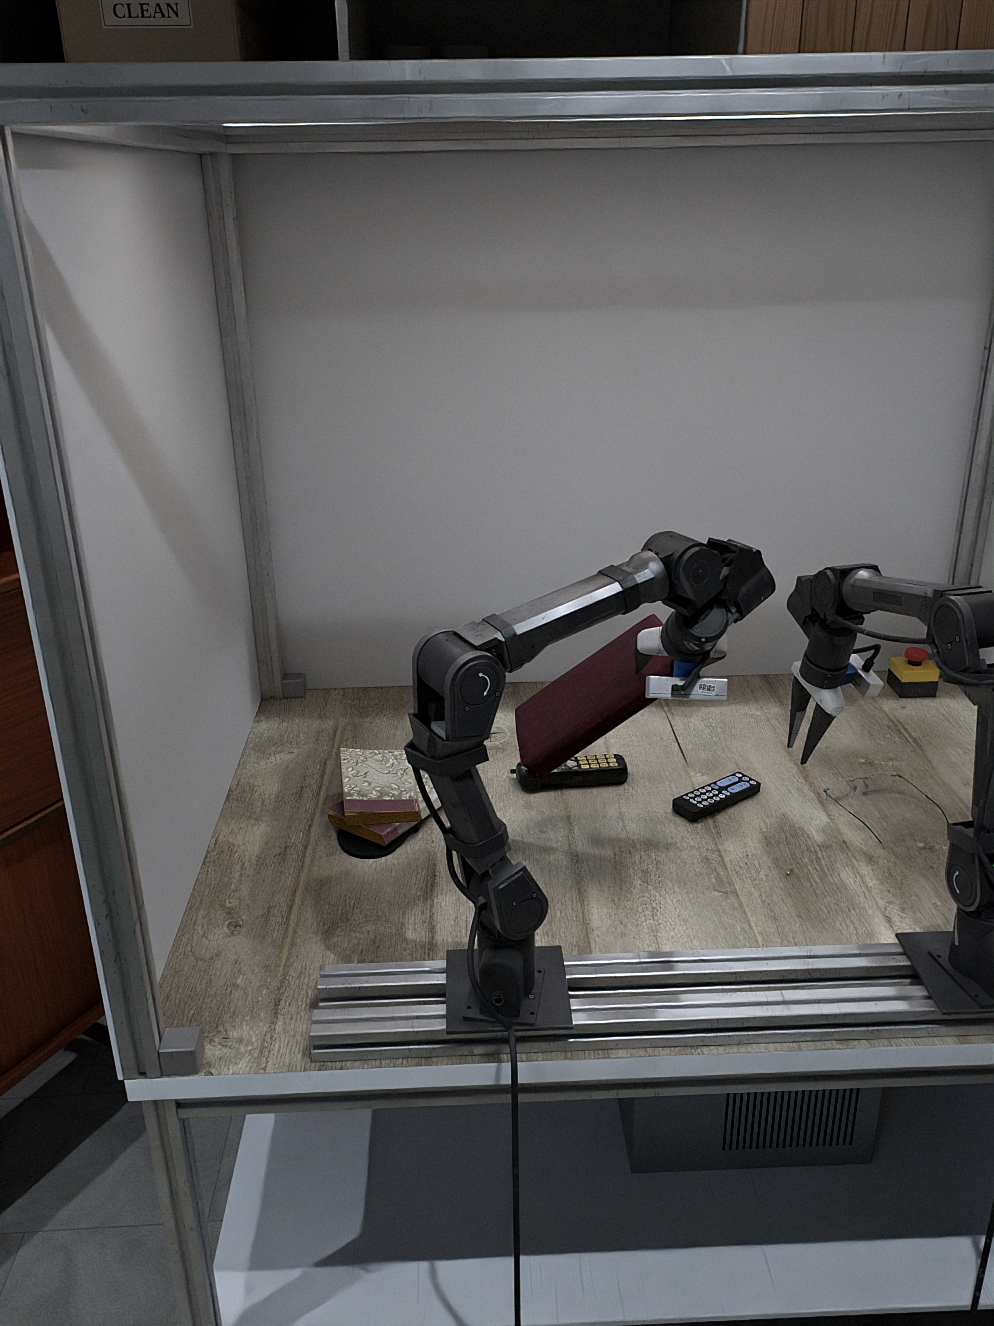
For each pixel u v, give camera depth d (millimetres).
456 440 1943
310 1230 1584
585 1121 1757
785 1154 1660
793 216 1821
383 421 1925
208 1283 1357
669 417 1943
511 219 1805
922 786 1747
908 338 1907
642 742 1897
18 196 882
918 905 1464
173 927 1418
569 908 1468
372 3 2414
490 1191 1639
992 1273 1509
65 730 1034
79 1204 1906
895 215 1828
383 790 1646
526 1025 1199
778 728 1937
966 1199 1616
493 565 2037
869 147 1786
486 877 1202
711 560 1149
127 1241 1838
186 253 1603
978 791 1201
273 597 2011
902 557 2064
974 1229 1571
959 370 1932
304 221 1793
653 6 2442
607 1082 1256
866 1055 1231
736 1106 1618
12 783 1745
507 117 848
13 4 2133
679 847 1598
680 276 1851
